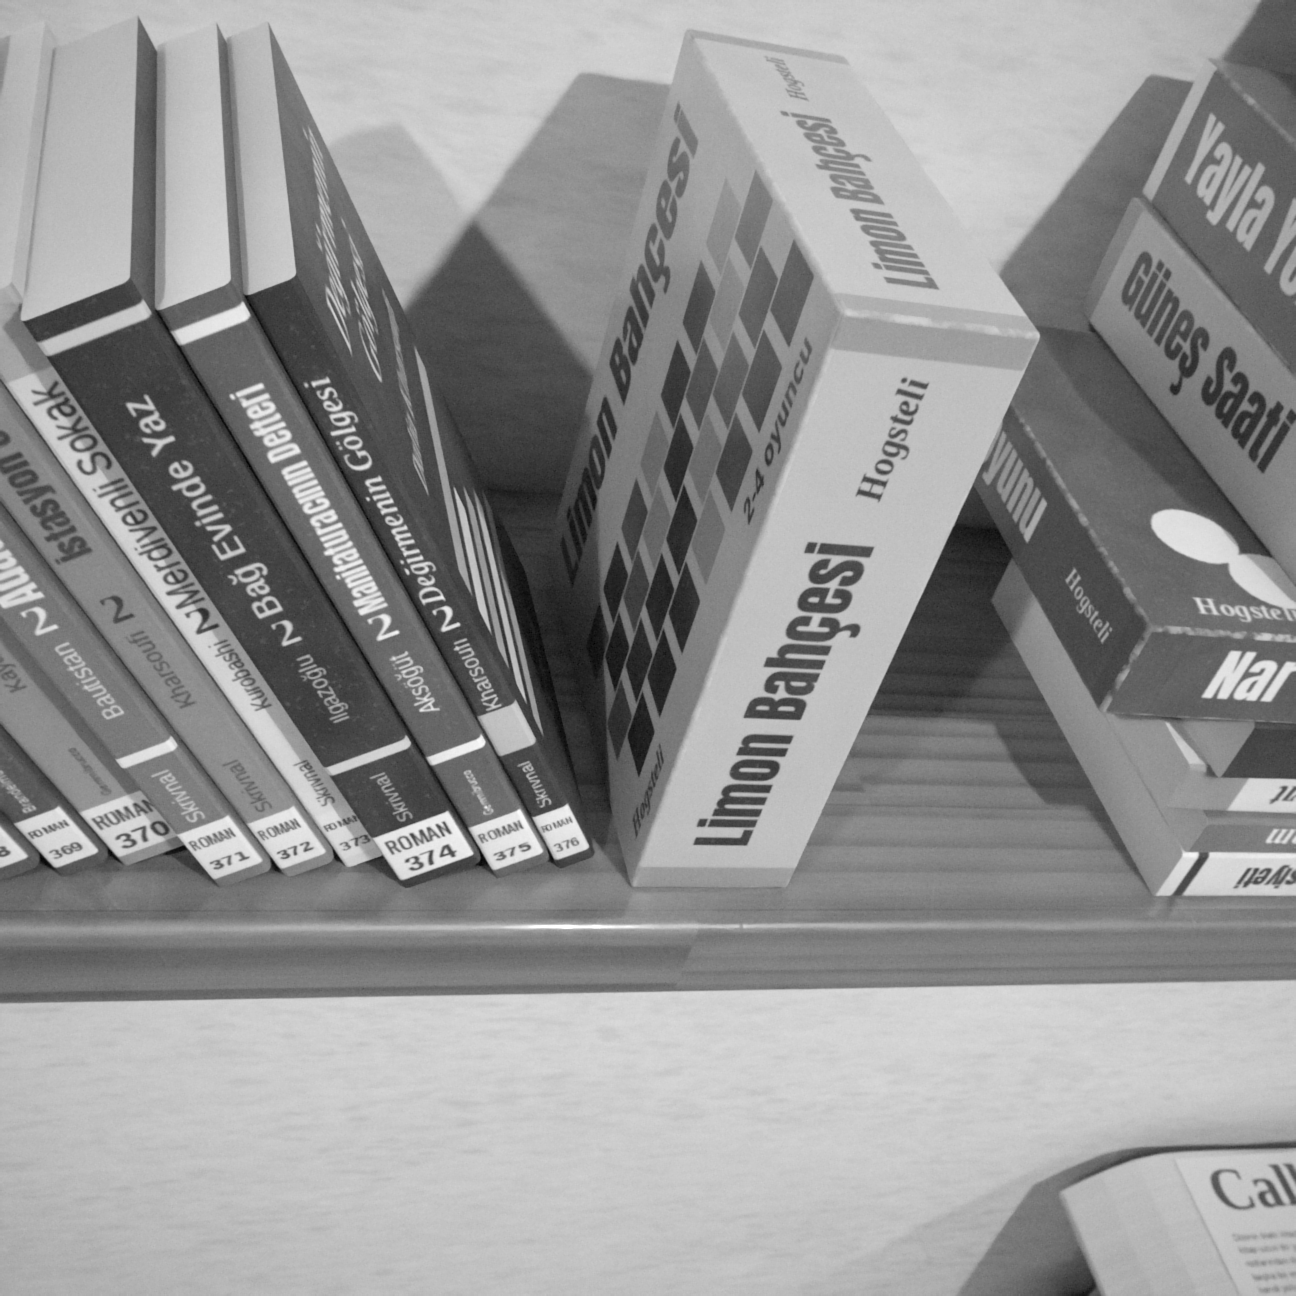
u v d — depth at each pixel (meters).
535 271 0.576
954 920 0.520
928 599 0.649
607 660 0.527
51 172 0.373
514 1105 0.942
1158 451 0.538
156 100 0.408
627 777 0.502
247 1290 1.026
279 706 0.425
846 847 0.532
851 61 0.546
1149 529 0.498
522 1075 0.923
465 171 0.545
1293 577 0.494
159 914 0.446
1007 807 0.566
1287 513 0.497
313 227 0.389
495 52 0.520
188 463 0.360
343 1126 0.921
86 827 0.440
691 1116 0.990
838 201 0.412
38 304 0.332
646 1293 1.141
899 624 0.440
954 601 0.652
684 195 0.474
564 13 0.516
